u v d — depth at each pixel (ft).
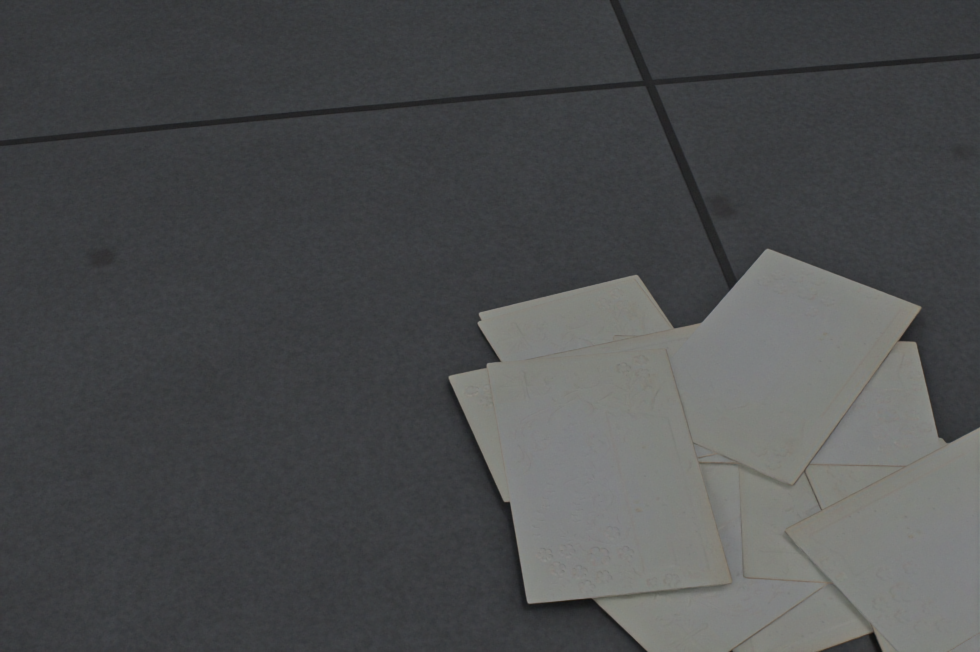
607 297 1.672
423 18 2.055
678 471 1.482
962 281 1.700
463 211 1.779
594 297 1.672
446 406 1.569
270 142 1.868
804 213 1.779
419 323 1.652
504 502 1.482
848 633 1.375
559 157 1.849
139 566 1.427
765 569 1.416
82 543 1.445
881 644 1.357
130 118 1.902
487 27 2.040
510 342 1.624
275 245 1.738
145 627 1.380
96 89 1.945
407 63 1.983
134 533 1.454
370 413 1.562
